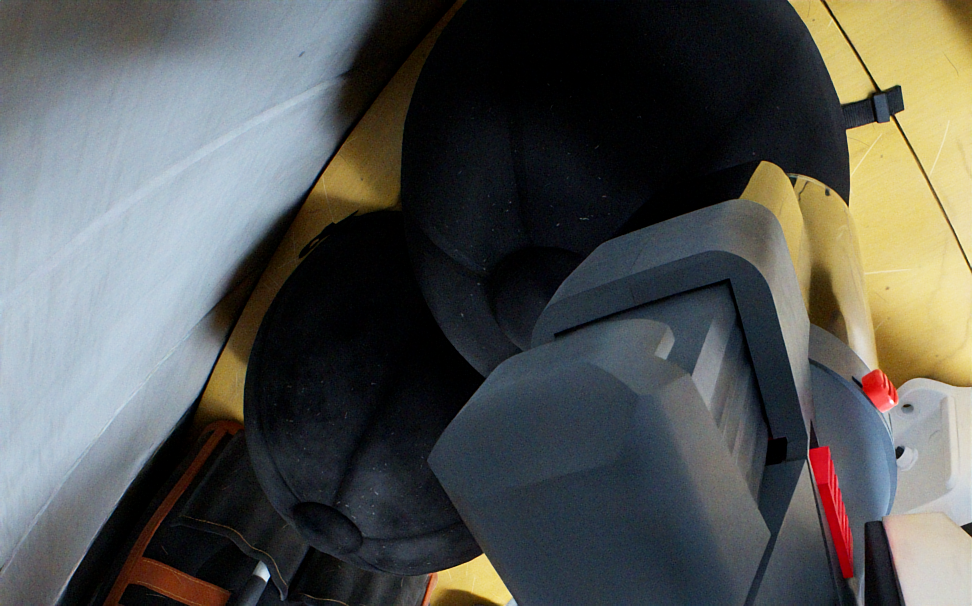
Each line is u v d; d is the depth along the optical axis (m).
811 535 0.055
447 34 0.154
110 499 0.349
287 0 0.110
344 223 0.292
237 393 0.444
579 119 0.147
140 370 0.248
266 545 0.451
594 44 0.140
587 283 0.055
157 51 0.080
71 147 0.077
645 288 0.052
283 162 0.226
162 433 0.400
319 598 0.489
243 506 0.438
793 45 0.181
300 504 0.295
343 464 0.282
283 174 0.240
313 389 0.266
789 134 0.181
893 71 0.236
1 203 0.066
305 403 0.266
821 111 0.200
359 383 0.274
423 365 0.293
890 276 0.332
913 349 0.372
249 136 0.169
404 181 0.180
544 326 0.056
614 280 0.052
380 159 0.285
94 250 0.122
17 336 0.107
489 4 0.144
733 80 0.160
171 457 0.509
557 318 0.055
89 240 0.115
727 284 0.051
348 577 0.514
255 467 0.291
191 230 0.187
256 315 0.377
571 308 0.055
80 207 0.099
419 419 0.296
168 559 0.402
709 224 0.055
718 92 0.157
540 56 0.139
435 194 0.167
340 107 0.231
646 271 0.051
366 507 0.300
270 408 0.266
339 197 0.304
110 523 0.394
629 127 0.150
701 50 0.152
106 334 0.174
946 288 0.333
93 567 0.413
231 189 0.194
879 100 0.246
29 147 0.063
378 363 0.278
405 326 0.286
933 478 0.372
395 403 0.286
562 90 0.143
